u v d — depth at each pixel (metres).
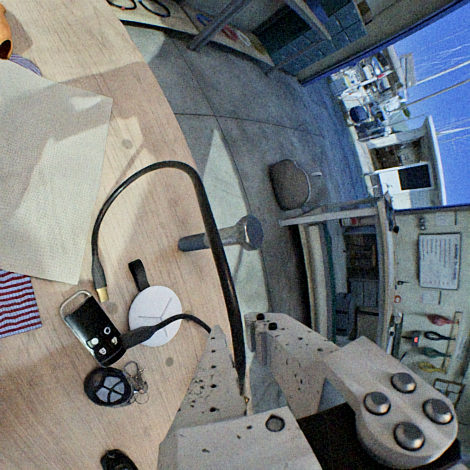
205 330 0.258
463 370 1.120
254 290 1.593
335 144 2.464
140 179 0.212
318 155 2.085
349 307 1.736
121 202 0.207
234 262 1.484
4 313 0.175
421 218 1.412
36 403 0.193
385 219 0.893
